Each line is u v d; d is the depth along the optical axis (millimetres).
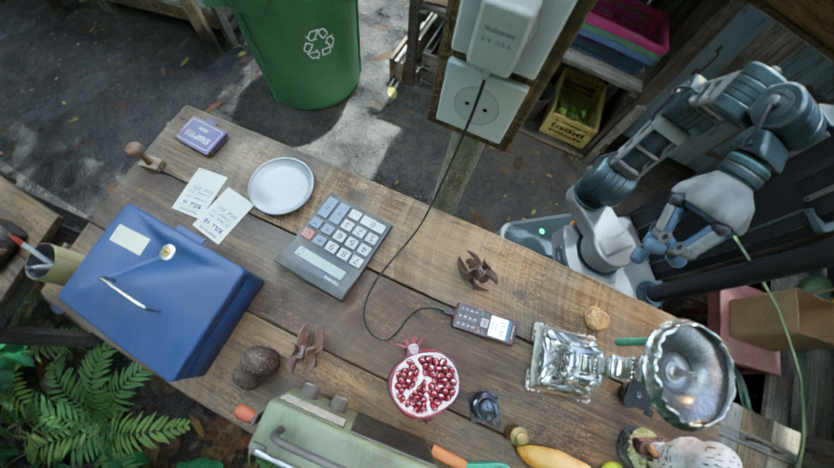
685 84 515
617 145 1621
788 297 711
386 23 1832
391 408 465
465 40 249
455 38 251
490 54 222
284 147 602
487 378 486
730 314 883
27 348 1096
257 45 1224
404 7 1891
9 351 934
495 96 288
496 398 459
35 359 1126
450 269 540
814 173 440
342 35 1264
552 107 1500
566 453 454
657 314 532
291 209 543
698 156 1403
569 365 424
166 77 1629
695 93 472
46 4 1879
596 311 513
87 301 408
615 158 686
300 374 474
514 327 499
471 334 506
